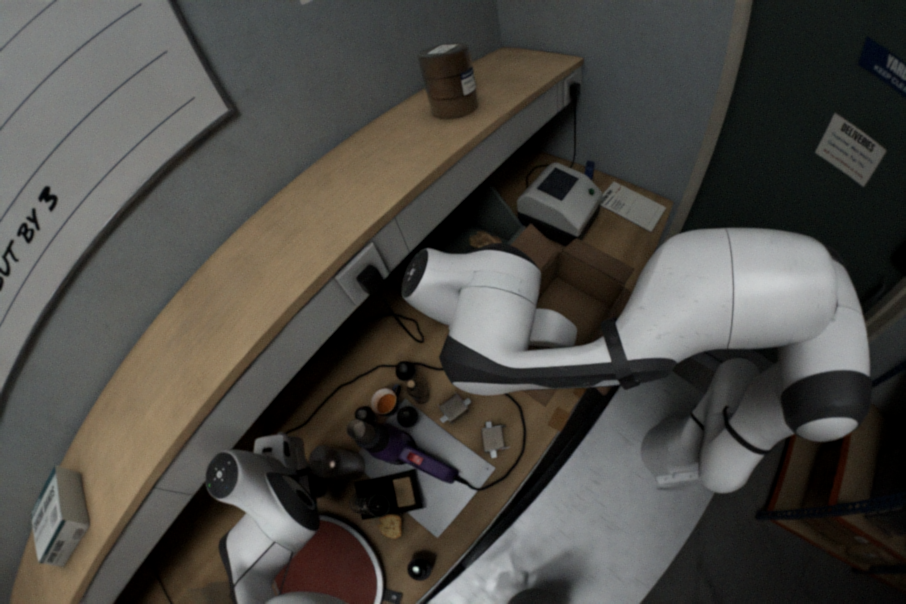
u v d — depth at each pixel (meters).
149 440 0.359
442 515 0.605
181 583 0.531
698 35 0.510
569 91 0.792
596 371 0.264
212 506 0.673
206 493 0.696
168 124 0.388
